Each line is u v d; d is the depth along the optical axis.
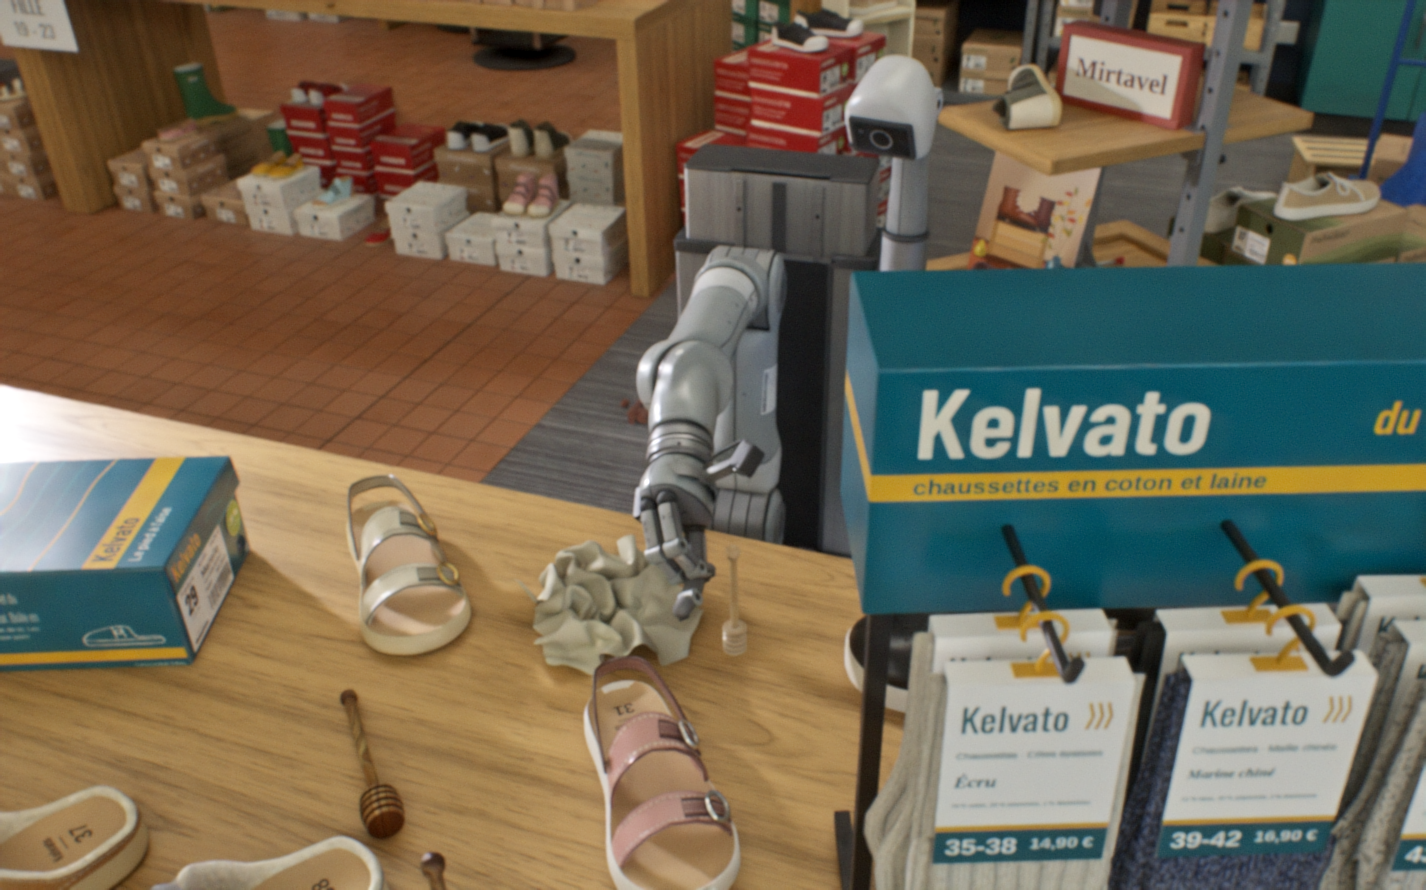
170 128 4.254
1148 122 2.240
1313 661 0.504
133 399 3.001
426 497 1.228
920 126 1.173
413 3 3.261
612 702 0.947
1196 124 2.216
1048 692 0.495
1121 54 2.235
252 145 4.360
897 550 0.552
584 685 0.993
